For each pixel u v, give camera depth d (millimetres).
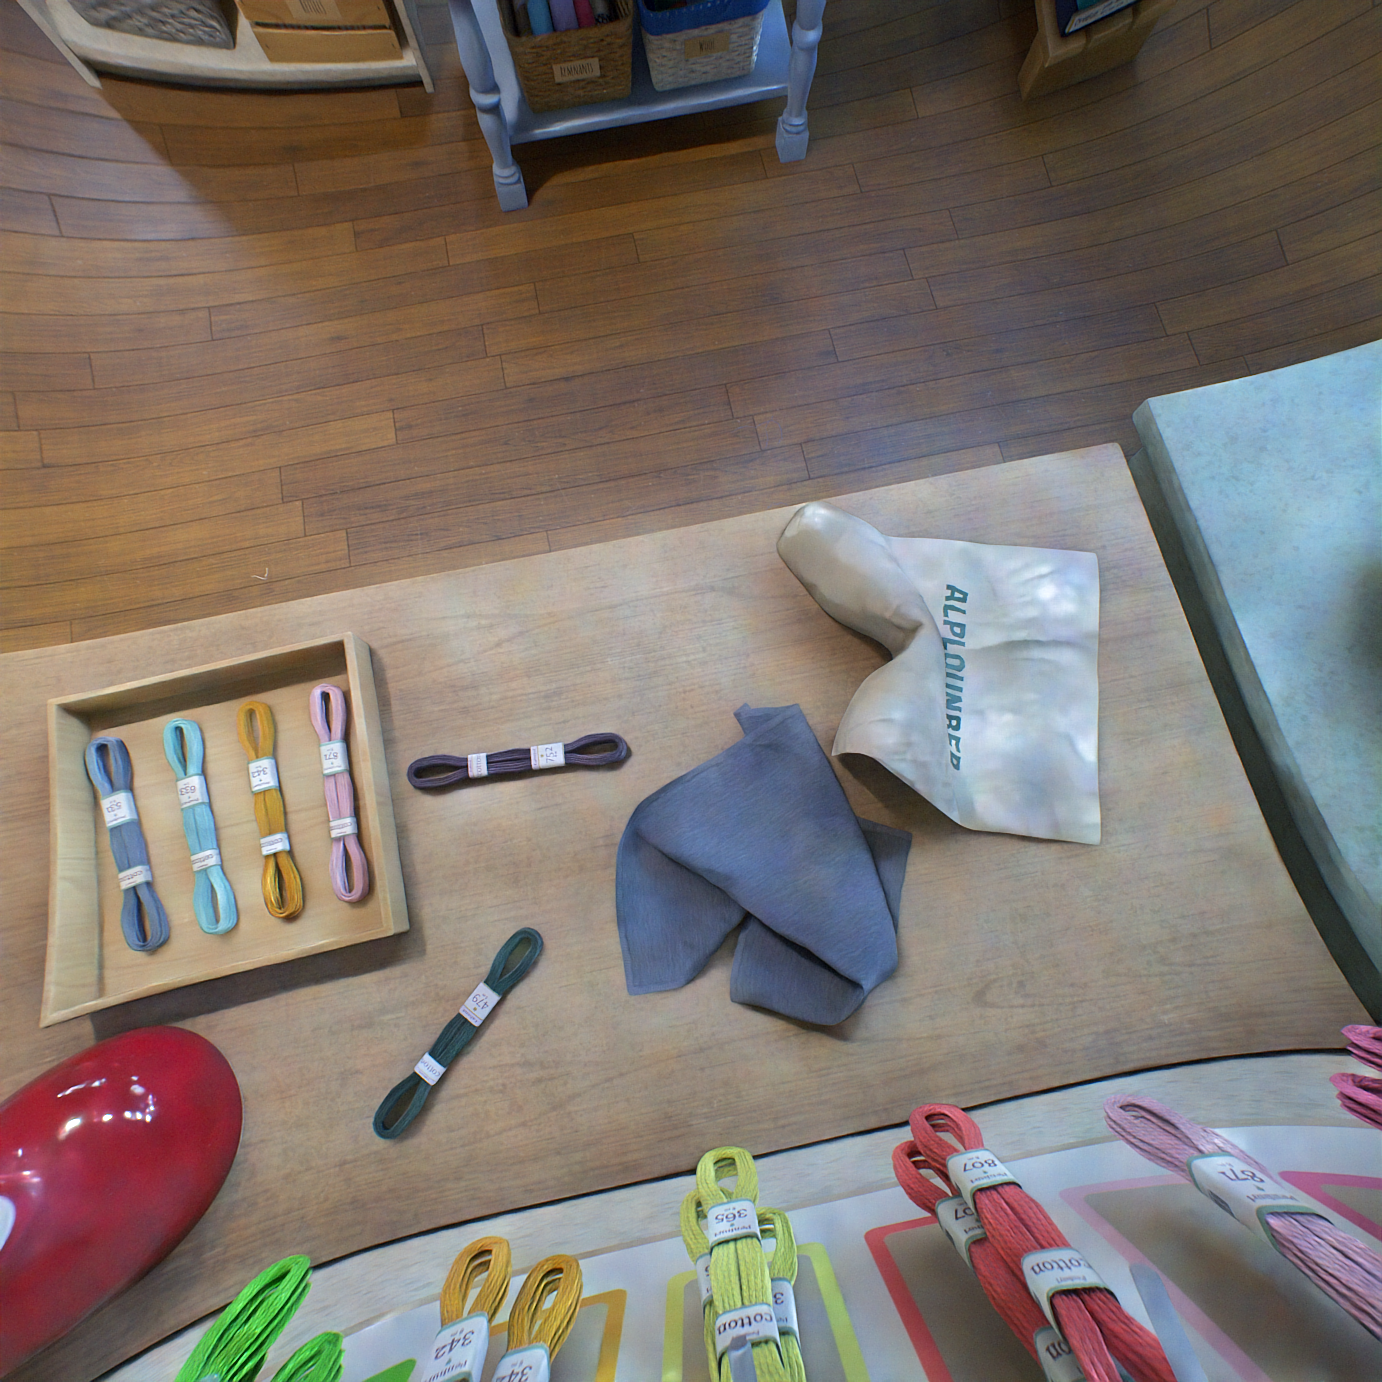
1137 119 1709
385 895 471
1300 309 1592
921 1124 277
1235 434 551
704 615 544
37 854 509
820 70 1764
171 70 1707
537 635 541
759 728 510
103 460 1543
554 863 503
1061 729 517
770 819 495
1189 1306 251
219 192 1694
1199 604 573
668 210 1677
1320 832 490
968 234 1654
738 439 1541
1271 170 1665
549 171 1707
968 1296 259
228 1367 246
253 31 1665
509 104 1599
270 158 1716
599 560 555
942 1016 479
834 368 1577
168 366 1594
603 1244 395
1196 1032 475
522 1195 457
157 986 459
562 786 515
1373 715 501
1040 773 507
